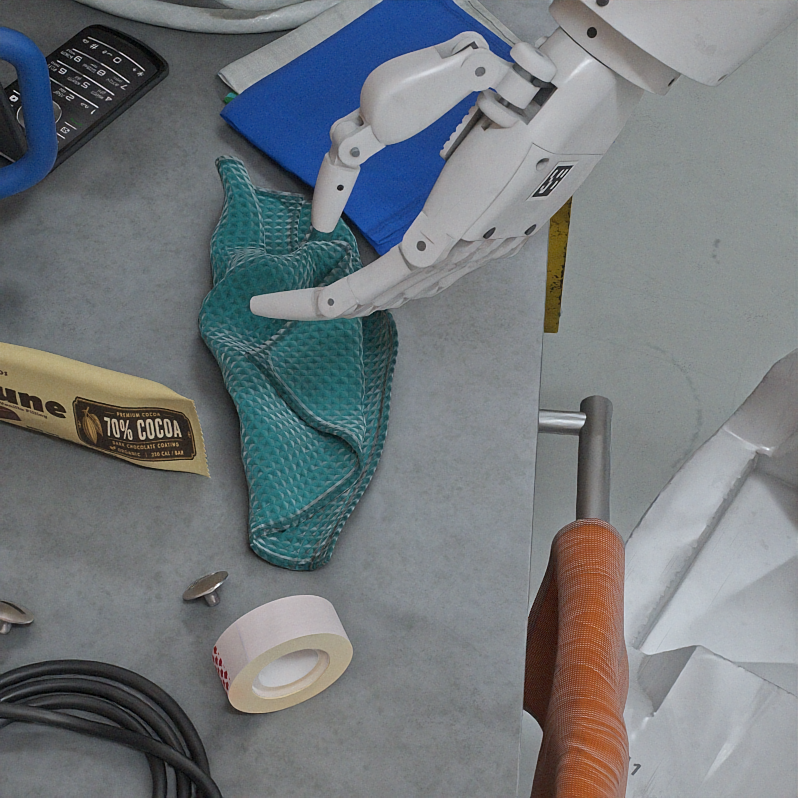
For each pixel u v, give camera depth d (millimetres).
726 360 2059
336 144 679
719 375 2046
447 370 890
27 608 814
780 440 1594
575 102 685
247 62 999
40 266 928
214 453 862
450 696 789
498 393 882
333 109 974
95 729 770
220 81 1005
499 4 1041
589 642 846
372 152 680
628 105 719
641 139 2256
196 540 834
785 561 1553
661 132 2263
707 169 2228
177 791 758
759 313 2098
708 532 1556
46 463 859
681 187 2210
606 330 2083
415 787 764
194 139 980
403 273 716
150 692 784
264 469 834
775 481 1600
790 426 1594
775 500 1589
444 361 894
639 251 2152
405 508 844
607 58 682
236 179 919
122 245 937
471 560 828
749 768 1358
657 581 1516
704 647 1418
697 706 1387
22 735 778
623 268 2136
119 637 805
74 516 842
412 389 884
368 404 873
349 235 924
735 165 2231
